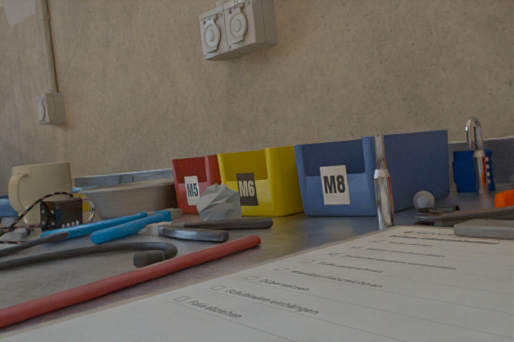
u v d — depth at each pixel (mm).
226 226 494
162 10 1173
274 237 422
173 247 382
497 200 434
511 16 644
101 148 1445
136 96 1288
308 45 878
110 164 1417
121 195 706
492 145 637
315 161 559
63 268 384
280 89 934
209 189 536
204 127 1105
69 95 1557
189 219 622
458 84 699
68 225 586
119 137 1368
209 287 262
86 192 720
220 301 234
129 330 207
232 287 257
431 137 548
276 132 952
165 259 353
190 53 1115
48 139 1700
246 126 1009
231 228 493
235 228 492
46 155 1724
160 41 1191
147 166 1283
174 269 324
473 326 173
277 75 937
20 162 1900
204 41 984
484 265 250
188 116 1142
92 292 279
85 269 371
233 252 369
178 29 1137
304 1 876
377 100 791
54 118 1568
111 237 500
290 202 558
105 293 287
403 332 174
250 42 903
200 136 1118
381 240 340
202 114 1105
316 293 231
